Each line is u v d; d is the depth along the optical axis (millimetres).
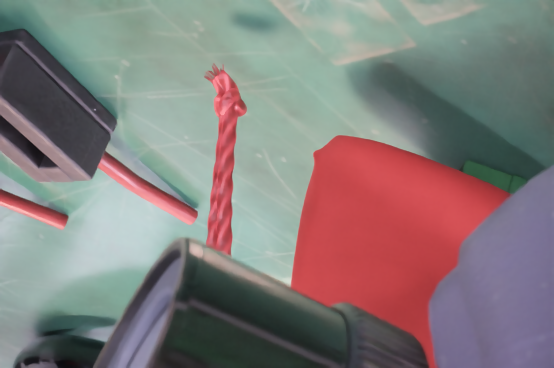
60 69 229
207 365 54
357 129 216
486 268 58
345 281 184
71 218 298
